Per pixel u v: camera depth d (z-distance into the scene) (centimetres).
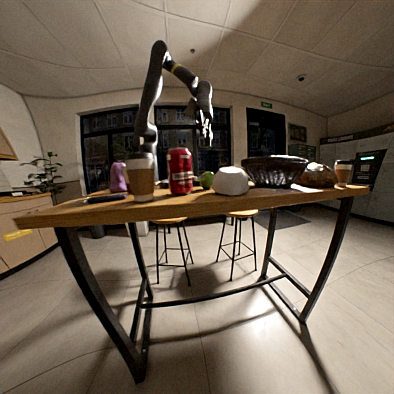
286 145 260.3
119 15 82.3
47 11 83.4
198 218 232.7
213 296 71.6
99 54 106.3
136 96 186.1
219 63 139.3
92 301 29.5
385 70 140.9
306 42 103.9
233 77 170.2
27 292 84.5
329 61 122.4
